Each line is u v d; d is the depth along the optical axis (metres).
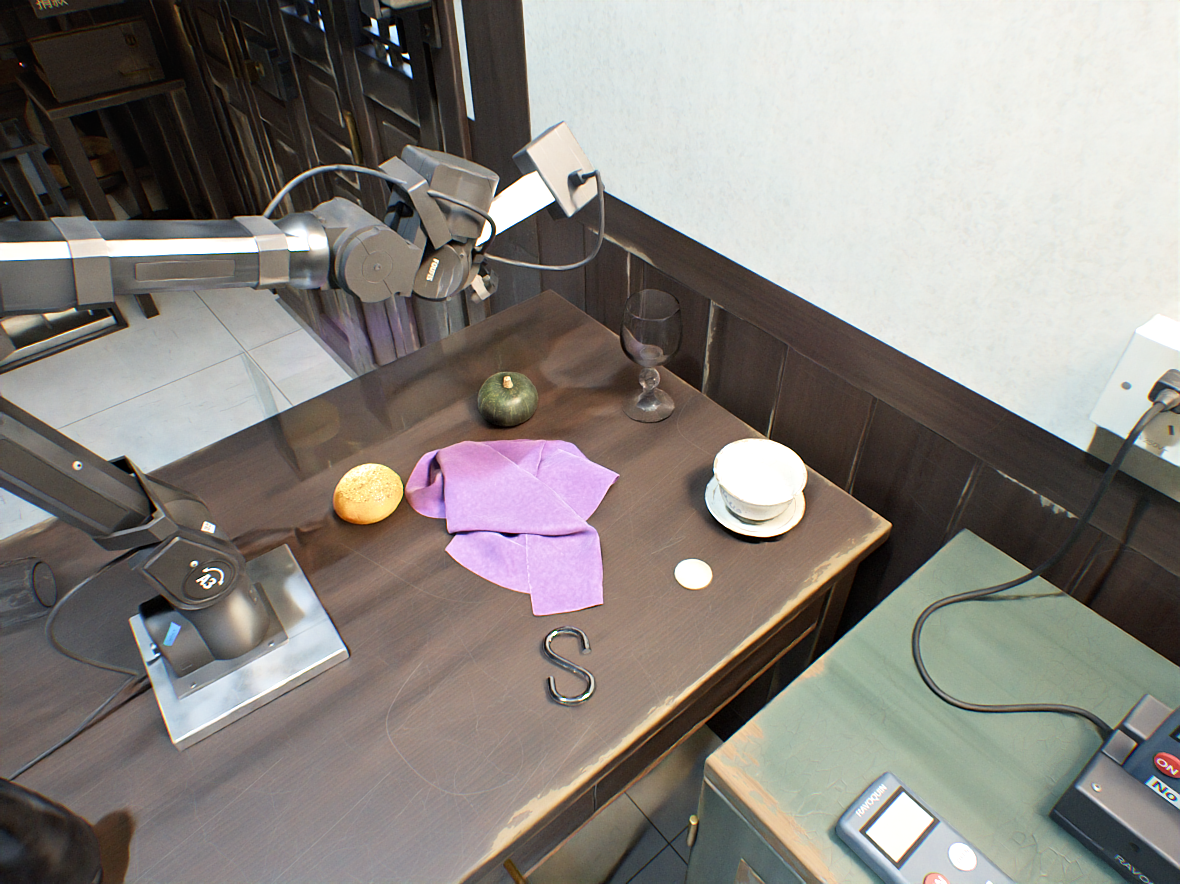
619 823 1.393
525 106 1.069
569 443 0.950
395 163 0.632
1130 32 0.519
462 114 1.192
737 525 0.845
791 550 0.836
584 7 0.901
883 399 0.820
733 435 0.963
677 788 1.436
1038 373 0.676
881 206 0.721
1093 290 0.610
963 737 0.615
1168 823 0.519
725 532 0.854
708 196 0.884
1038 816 0.572
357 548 0.844
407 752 0.683
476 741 0.690
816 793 0.585
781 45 0.726
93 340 2.432
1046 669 0.656
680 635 0.763
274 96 1.809
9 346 0.461
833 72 0.698
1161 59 0.513
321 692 0.725
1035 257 0.633
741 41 0.758
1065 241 0.610
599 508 0.881
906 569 0.908
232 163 2.300
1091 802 0.532
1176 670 0.654
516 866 0.722
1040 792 0.584
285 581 0.794
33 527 0.870
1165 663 0.658
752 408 0.992
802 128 0.748
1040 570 0.661
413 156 0.630
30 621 0.783
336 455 0.945
